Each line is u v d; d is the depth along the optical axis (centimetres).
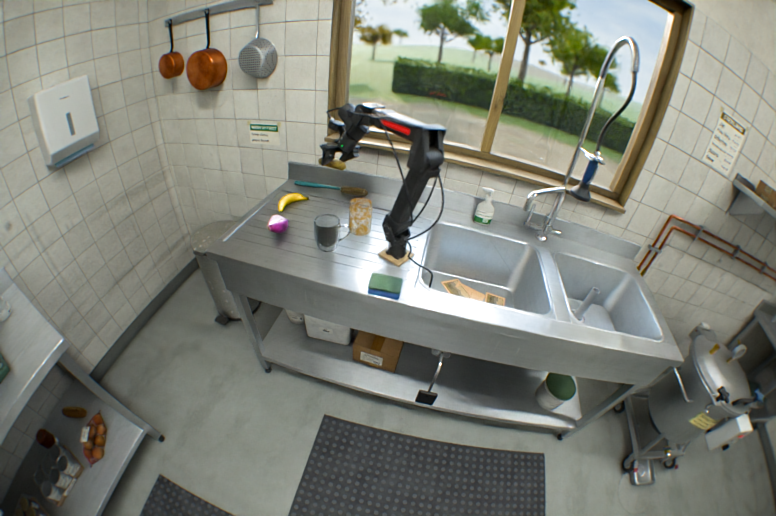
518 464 122.1
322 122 118.8
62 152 72.3
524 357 89.1
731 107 60.8
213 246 93.3
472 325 83.0
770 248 83.4
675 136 80.8
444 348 94.7
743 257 95.0
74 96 67.3
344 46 100.8
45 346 50.6
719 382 77.0
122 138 110.7
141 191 135.5
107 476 71.0
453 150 120.5
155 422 113.0
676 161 86.5
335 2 84.5
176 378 135.3
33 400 69.9
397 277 87.0
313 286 88.2
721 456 103.3
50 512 43.6
